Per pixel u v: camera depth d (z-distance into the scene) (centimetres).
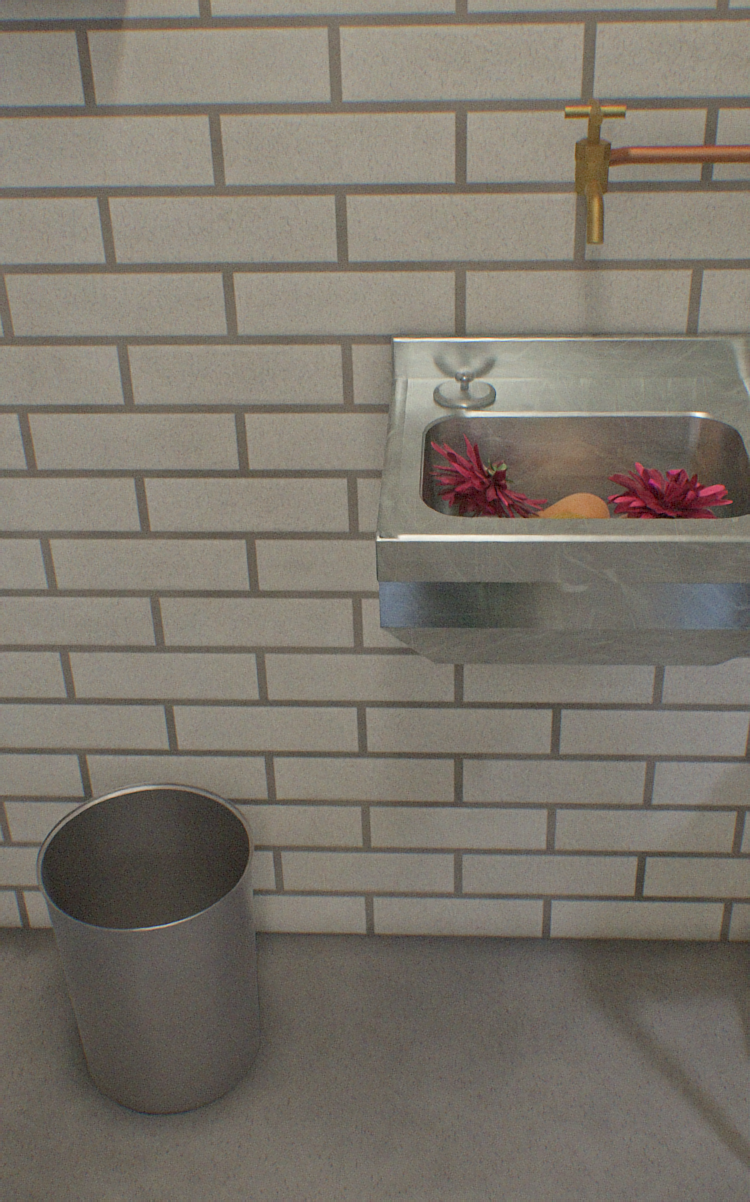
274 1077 188.7
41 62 145.9
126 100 147.5
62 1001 200.5
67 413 166.8
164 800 187.4
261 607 179.8
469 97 145.7
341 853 201.0
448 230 153.1
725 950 205.3
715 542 130.2
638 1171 175.7
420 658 182.7
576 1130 180.8
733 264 153.5
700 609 134.3
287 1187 175.0
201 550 175.8
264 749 191.8
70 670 186.4
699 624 135.2
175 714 189.4
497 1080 187.5
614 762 190.0
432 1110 183.8
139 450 168.9
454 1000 198.9
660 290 155.4
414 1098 185.4
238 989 179.7
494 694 185.1
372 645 182.0
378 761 191.9
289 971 204.1
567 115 135.9
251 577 177.5
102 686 187.5
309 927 208.9
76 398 165.7
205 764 193.7
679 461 154.3
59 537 175.8
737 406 152.9
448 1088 186.6
